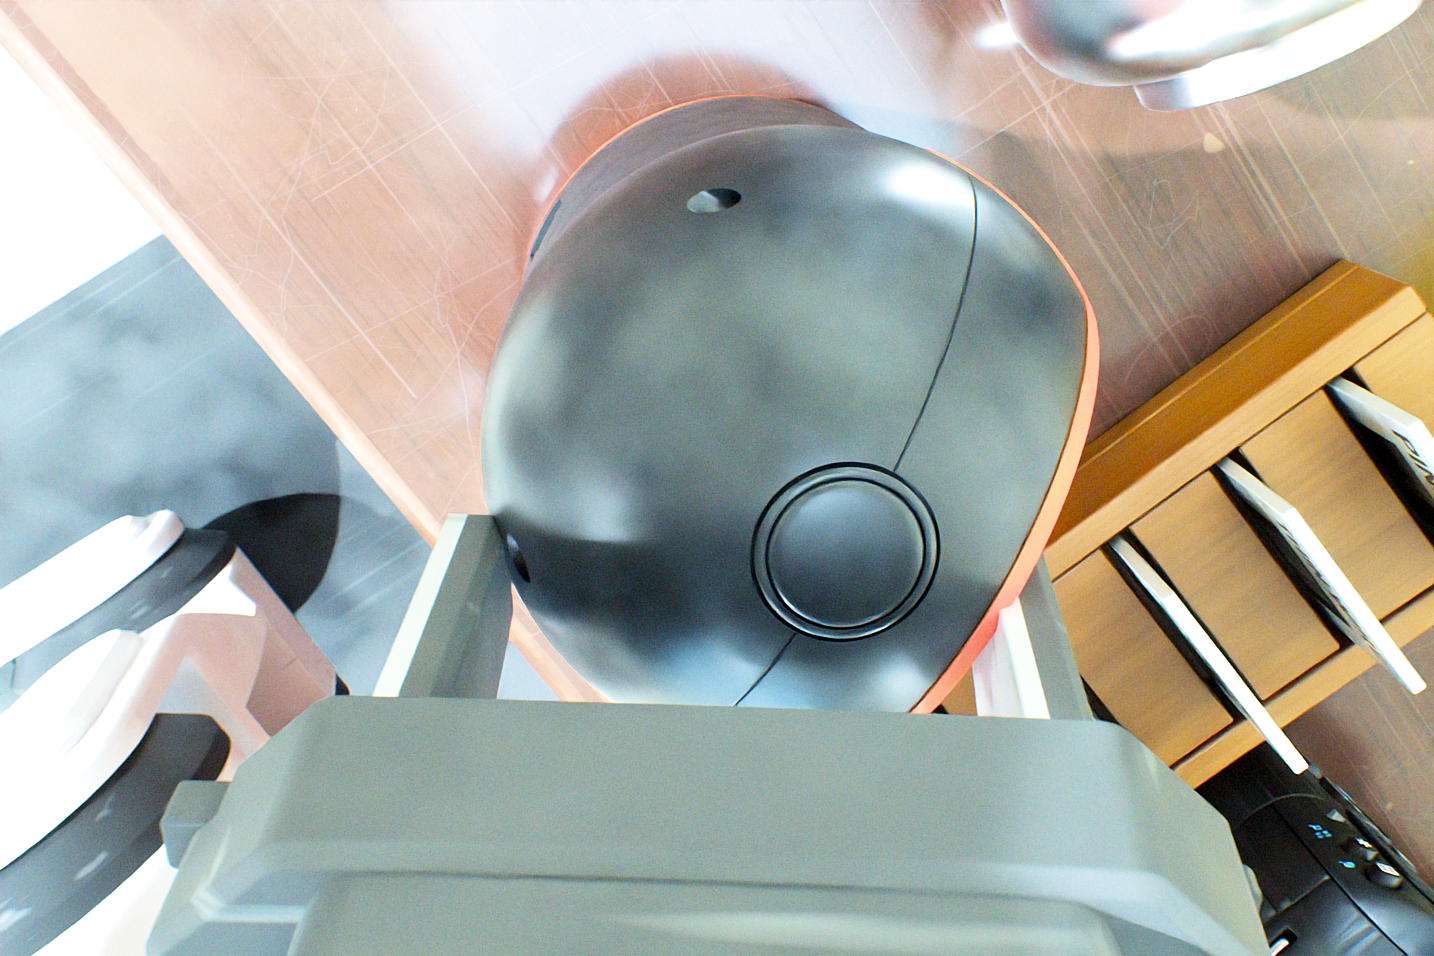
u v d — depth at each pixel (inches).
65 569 36.46
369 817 6.54
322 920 6.25
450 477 13.99
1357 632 13.17
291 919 6.57
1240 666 13.94
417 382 13.71
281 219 13.21
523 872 6.39
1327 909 12.96
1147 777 6.91
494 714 7.05
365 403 13.73
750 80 13.21
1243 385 13.42
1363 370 13.23
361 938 6.15
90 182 45.76
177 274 40.09
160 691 25.69
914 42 13.24
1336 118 13.75
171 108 12.88
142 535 37.01
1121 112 13.57
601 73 13.08
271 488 41.93
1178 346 14.23
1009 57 13.34
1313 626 13.89
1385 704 15.49
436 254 13.40
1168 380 14.32
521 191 13.31
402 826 6.50
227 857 6.66
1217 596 13.73
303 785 6.69
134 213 46.11
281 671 35.56
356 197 13.21
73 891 22.45
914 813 6.58
